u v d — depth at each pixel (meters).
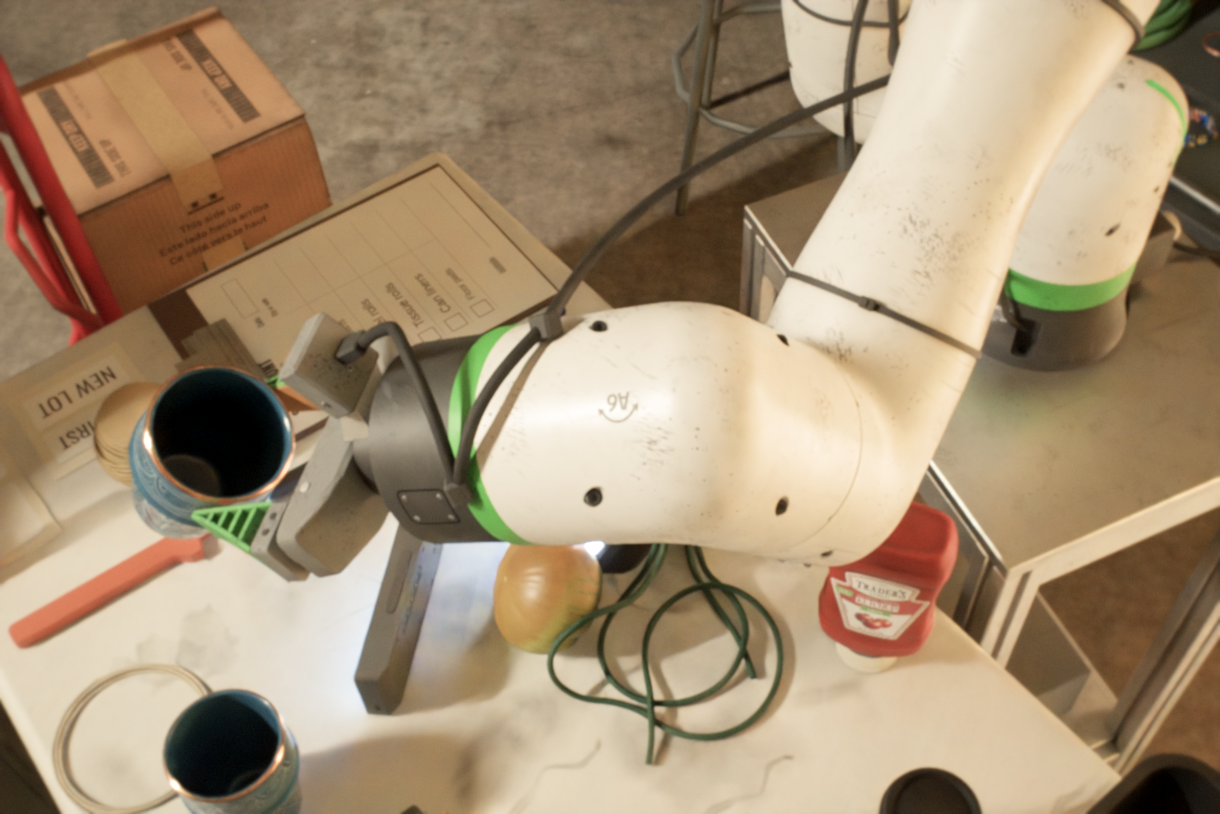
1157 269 1.151
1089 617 1.833
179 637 1.038
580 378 0.555
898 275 0.631
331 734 0.983
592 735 0.975
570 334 0.576
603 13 2.718
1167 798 0.852
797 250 1.214
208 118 1.477
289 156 1.497
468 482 0.588
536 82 2.591
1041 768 0.944
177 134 1.462
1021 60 0.621
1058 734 0.959
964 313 0.639
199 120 1.476
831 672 0.997
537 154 2.463
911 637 0.940
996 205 0.636
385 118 2.545
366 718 0.990
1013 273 1.063
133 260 1.467
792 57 1.046
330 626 1.039
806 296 0.652
